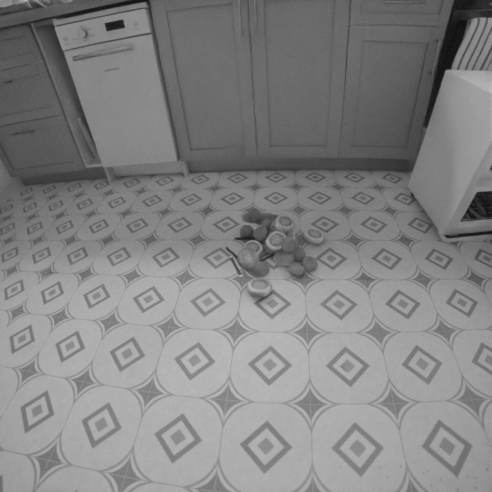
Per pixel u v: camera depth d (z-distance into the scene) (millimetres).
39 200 1533
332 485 502
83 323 855
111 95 1244
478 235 1012
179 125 1347
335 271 952
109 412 642
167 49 1114
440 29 956
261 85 1194
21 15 1007
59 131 1402
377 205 1225
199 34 1074
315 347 750
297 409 630
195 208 1304
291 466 537
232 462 551
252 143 1381
